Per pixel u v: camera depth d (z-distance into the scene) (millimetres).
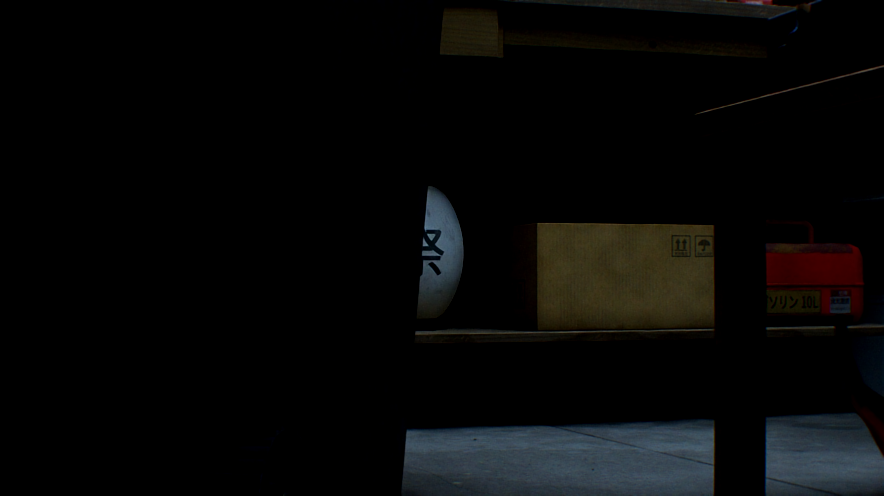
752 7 2798
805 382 3375
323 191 1309
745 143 1638
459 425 2804
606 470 2084
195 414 1237
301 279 1270
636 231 2827
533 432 2656
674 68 3329
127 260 1250
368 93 1423
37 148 1277
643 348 3352
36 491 1261
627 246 2820
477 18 2656
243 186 1235
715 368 1691
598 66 3277
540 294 2762
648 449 2360
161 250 1253
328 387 1346
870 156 1390
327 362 1341
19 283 1275
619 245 2815
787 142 1546
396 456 1577
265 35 1243
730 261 1657
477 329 2923
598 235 2801
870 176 1390
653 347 3359
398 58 1516
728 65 3367
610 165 3342
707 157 3409
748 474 1655
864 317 3365
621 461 2192
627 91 3295
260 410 1298
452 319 3229
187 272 1236
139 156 1252
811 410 3058
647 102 3308
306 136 1270
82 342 1257
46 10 1283
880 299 3302
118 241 1253
